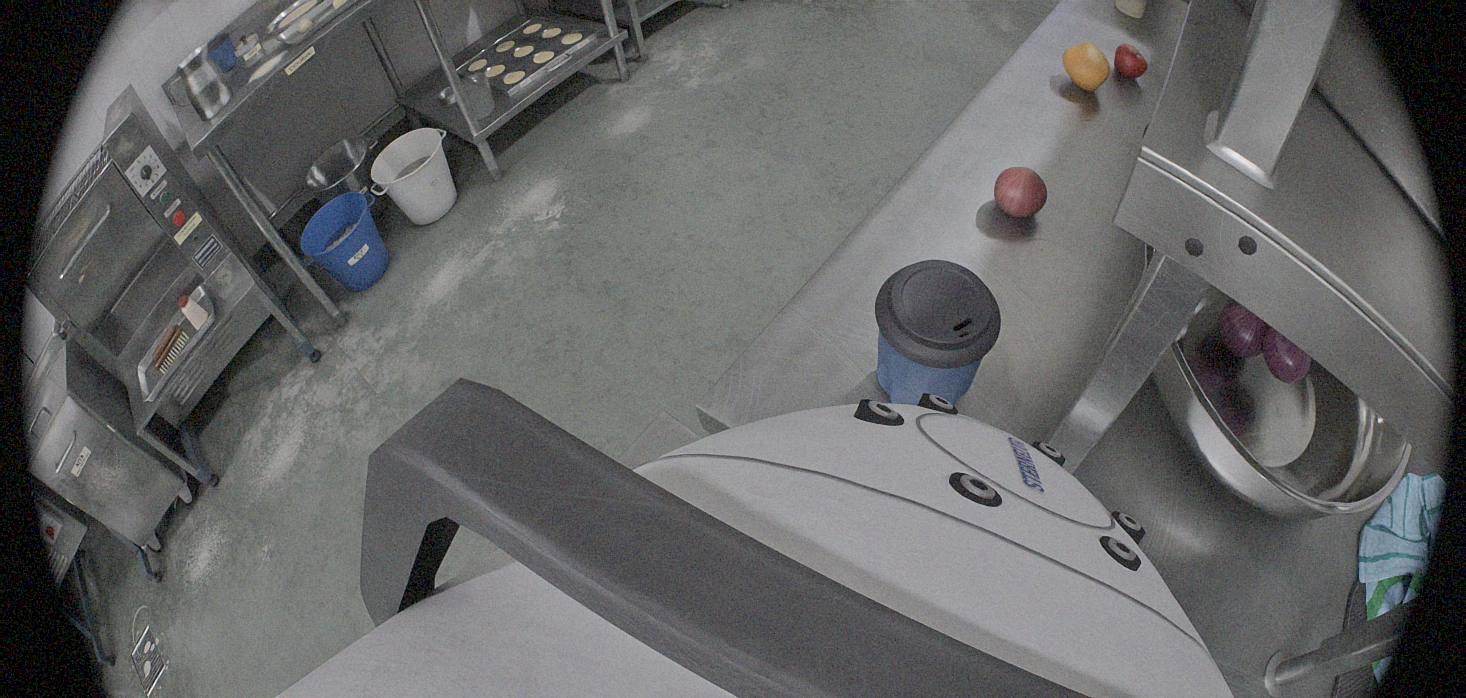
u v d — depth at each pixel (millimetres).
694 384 1600
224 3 1334
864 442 58
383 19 1934
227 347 1659
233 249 1453
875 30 2388
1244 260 177
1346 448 446
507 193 2057
